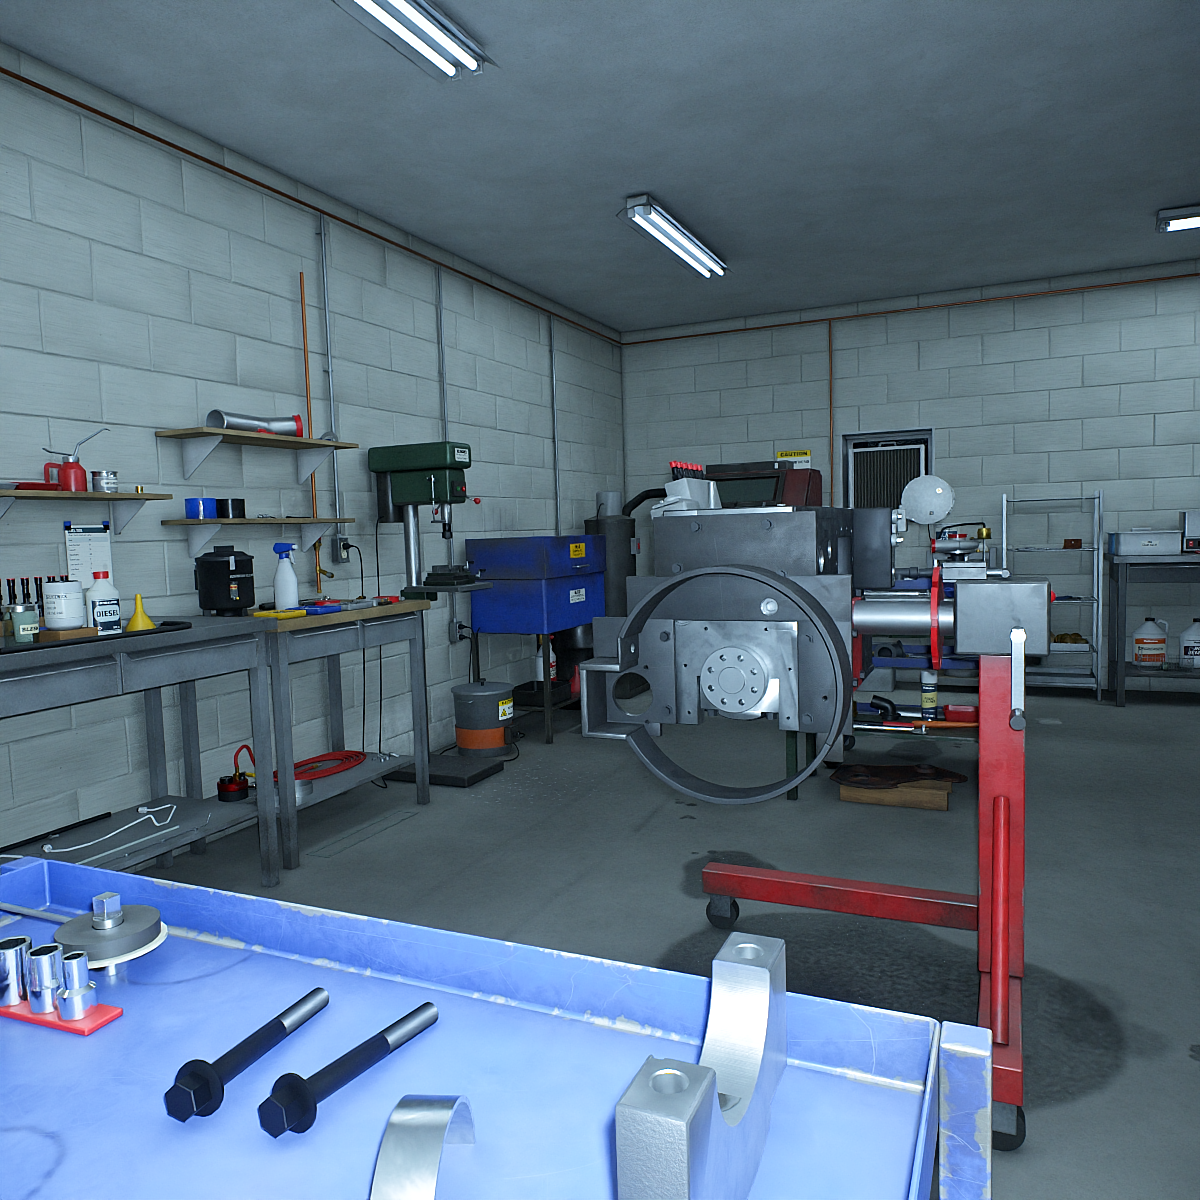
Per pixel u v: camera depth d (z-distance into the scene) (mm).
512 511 5678
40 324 2921
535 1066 525
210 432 3238
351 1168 445
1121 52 3080
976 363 6197
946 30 2906
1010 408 6135
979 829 1957
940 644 1997
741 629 1773
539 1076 516
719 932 2610
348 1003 603
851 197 4376
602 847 3339
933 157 3924
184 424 3424
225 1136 472
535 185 4097
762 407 6818
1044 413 6053
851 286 6033
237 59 2944
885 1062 500
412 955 627
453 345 5071
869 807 3706
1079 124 3639
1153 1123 1736
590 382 6718
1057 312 5973
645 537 7288
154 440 3305
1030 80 3258
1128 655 5974
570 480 6419
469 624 5236
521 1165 444
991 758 1934
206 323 3516
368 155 3718
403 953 630
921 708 4262
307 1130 475
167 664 2676
